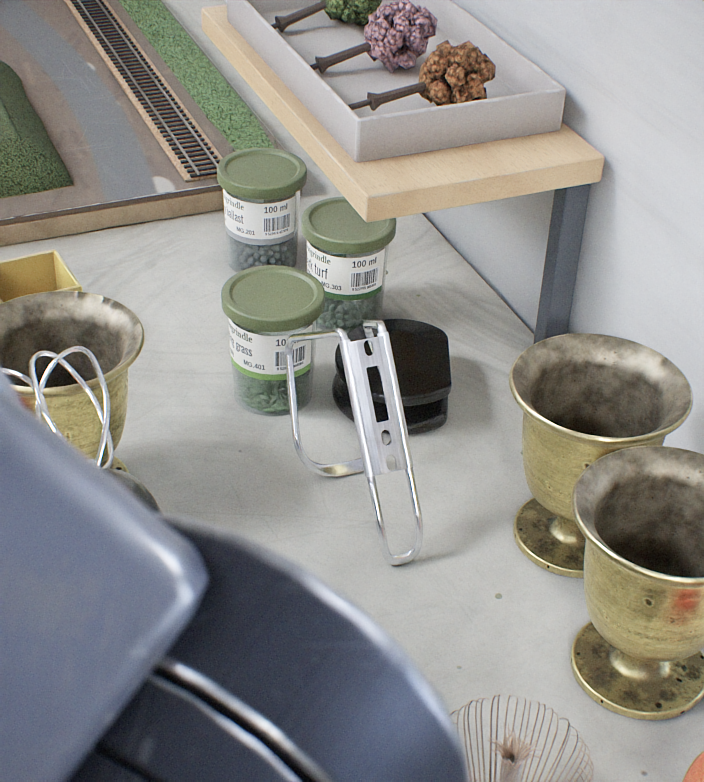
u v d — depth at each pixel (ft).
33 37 4.251
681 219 2.552
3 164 3.417
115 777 0.374
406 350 2.847
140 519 0.413
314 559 2.502
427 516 2.608
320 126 2.773
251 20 3.055
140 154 3.627
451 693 2.253
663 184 2.583
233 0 3.146
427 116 2.647
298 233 3.471
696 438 2.654
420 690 0.430
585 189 2.778
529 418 2.365
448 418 2.861
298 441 2.624
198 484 2.662
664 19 2.474
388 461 2.739
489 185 2.634
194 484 2.662
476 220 3.356
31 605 0.381
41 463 0.404
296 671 0.407
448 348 2.891
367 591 2.439
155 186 3.484
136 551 0.402
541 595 2.445
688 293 2.580
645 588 2.044
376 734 0.413
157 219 3.496
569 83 2.823
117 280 3.260
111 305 2.525
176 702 0.391
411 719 0.424
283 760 0.400
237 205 3.178
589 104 2.768
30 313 2.526
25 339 2.536
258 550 0.431
